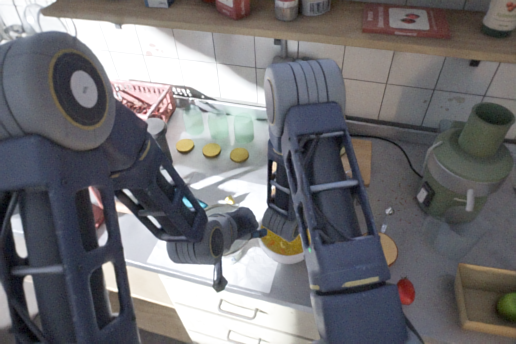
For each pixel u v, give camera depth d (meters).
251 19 0.981
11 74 0.256
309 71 0.463
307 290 0.937
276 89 0.454
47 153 0.272
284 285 0.948
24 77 0.253
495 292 0.909
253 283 0.954
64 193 0.279
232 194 1.165
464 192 0.933
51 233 0.291
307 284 0.948
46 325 0.298
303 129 0.442
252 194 1.162
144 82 1.411
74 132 0.286
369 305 0.369
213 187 1.188
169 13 1.028
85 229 0.309
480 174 0.891
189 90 1.456
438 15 0.934
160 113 1.351
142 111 1.484
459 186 0.928
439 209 1.028
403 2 1.011
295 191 0.474
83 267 0.288
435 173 0.973
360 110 1.304
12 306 0.297
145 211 0.471
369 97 1.256
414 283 0.938
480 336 0.842
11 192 0.290
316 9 0.973
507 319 0.838
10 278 0.297
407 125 1.298
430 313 0.883
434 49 0.853
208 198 1.157
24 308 0.309
